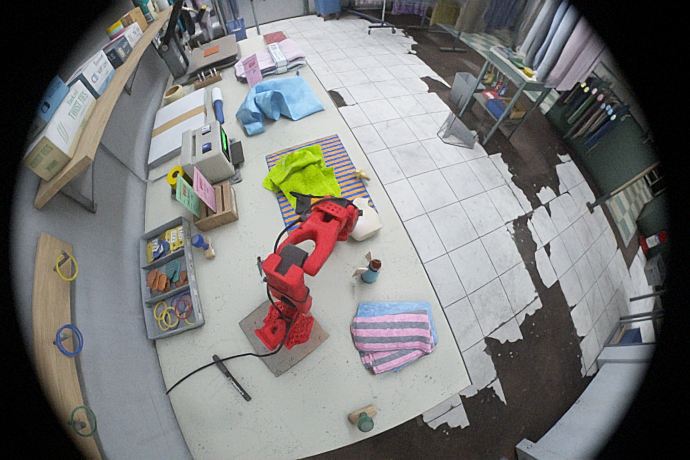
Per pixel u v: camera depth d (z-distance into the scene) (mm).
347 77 2146
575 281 1396
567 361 1178
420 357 434
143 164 610
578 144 1845
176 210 578
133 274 462
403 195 1628
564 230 1563
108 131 423
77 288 266
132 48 357
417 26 2797
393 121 1897
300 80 694
